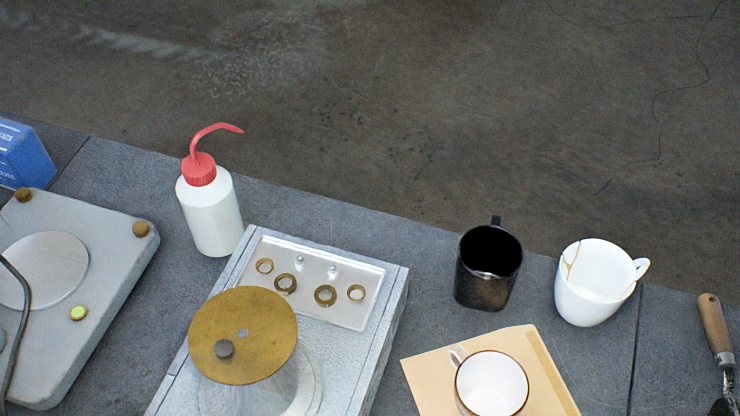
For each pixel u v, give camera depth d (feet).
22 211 3.145
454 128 7.575
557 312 2.995
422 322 2.965
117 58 8.292
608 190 7.037
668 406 2.737
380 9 8.876
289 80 8.052
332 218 3.307
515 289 3.066
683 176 7.151
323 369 2.511
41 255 2.982
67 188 3.422
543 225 6.767
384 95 7.896
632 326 2.953
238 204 3.360
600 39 8.506
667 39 8.506
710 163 7.261
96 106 7.788
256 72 8.137
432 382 2.794
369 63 8.235
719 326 2.856
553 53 8.345
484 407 2.706
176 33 8.580
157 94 7.908
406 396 2.762
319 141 7.456
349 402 2.436
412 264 3.147
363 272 2.758
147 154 3.561
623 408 2.732
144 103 7.818
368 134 7.520
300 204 3.360
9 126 3.223
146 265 3.062
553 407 2.733
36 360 2.696
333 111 7.738
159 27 8.653
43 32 8.593
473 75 8.104
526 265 3.143
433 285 3.079
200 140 7.466
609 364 2.846
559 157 7.313
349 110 7.747
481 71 8.147
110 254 3.000
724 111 7.735
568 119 7.659
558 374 2.818
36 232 3.073
